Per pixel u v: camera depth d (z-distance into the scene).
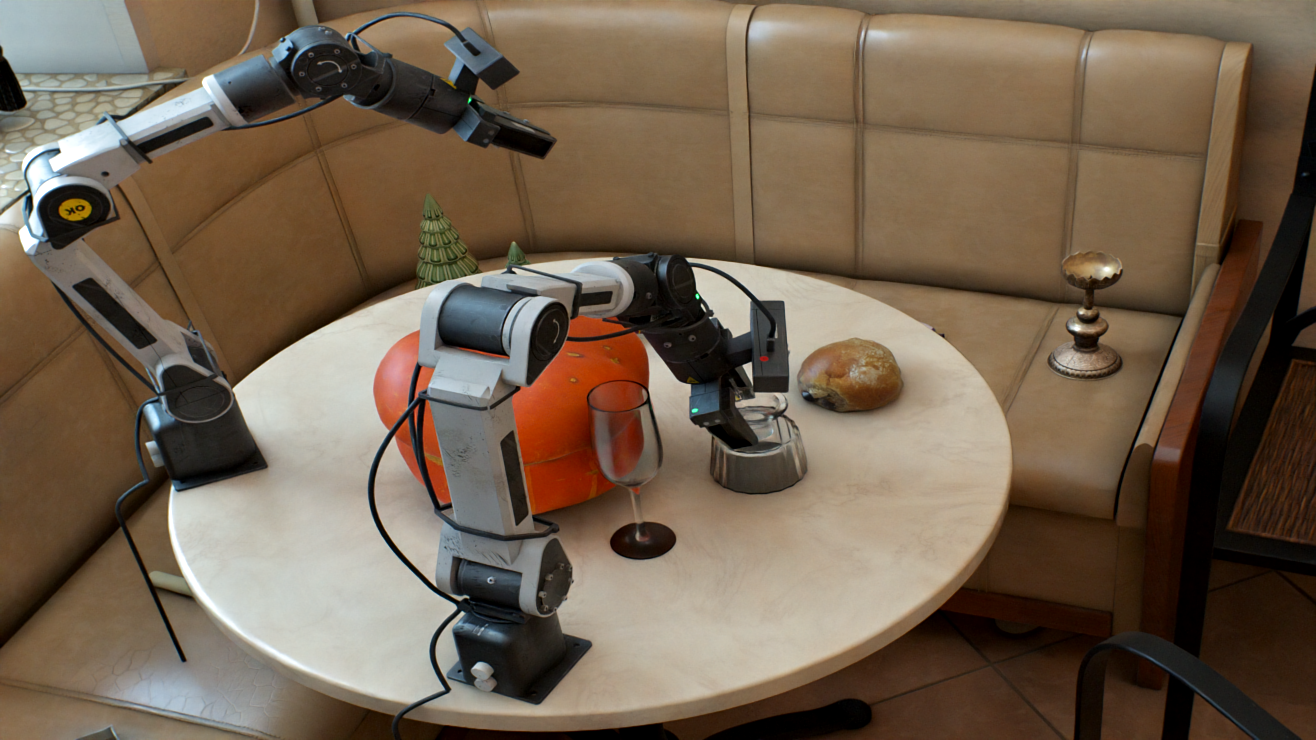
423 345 1.568
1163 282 2.591
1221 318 2.432
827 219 2.705
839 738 2.578
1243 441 2.371
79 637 2.233
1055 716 2.580
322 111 2.640
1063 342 2.555
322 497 1.991
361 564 1.901
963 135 2.565
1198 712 2.567
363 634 1.820
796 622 1.789
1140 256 2.577
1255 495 2.290
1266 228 2.652
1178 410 2.297
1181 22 2.474
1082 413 2.427
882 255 2.714
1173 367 2.362
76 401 2.335
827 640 1.767
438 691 1.751
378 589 1.870
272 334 2.664
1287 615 2.701
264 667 2.168
